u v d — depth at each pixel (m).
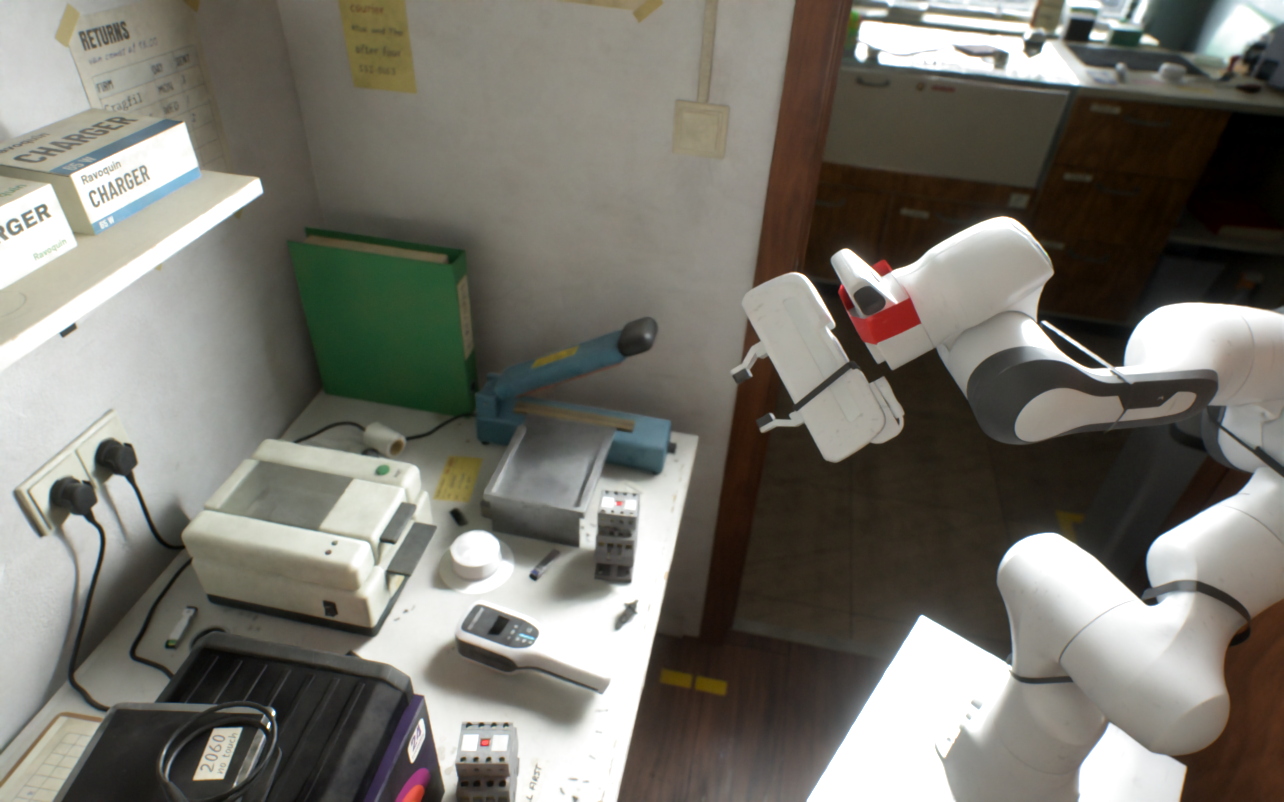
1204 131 2.611
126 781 0.657
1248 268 3.104
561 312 1.464
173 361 1.125
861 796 1.042
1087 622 0.824
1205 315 0.827
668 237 1.332
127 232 0.760
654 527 1.265
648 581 1.180
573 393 1.575
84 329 0.969
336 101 1.300
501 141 1.287
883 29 3.057
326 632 1.081
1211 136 2.616
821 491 2.396
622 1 1.123
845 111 2.808
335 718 0.732
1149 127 2.634
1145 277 2.936
